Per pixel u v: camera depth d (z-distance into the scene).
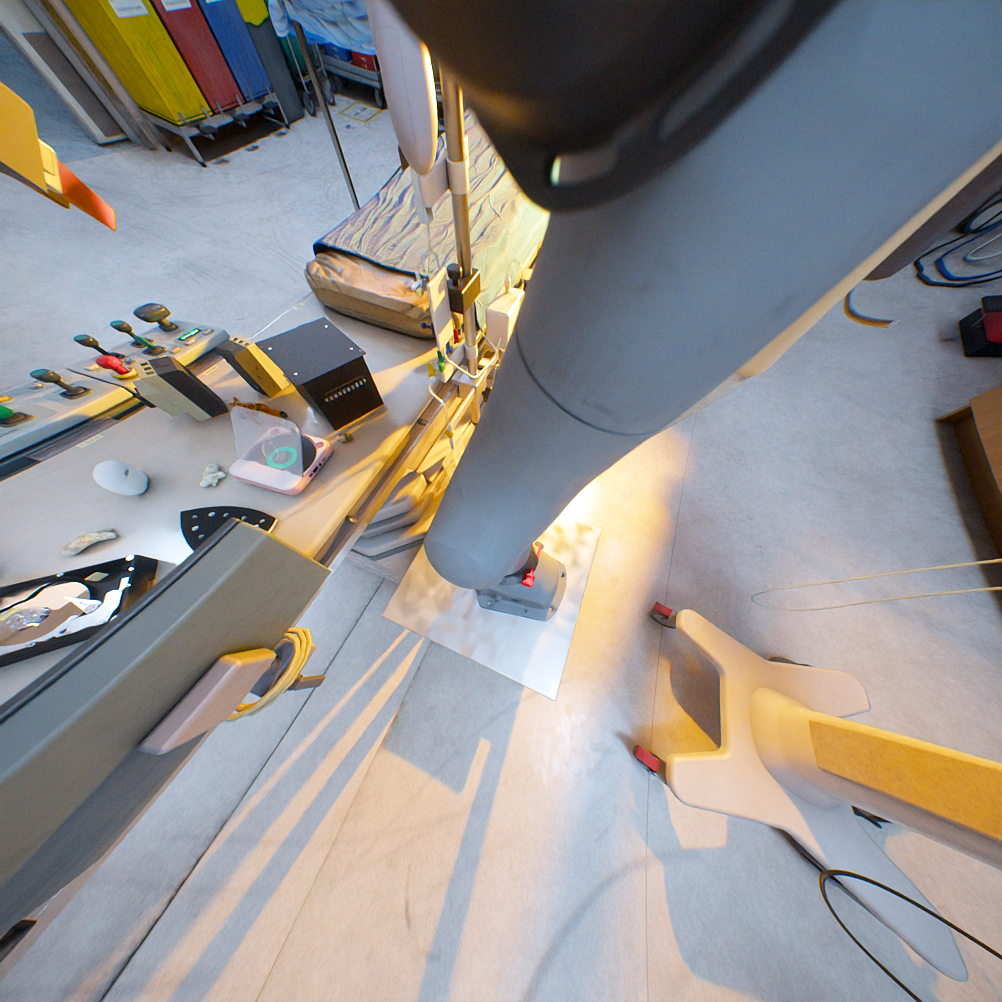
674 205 0.083
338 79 4.159
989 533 1.376
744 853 0.928
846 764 0.729
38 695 0.204
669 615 1.097
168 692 0.258
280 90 3.474
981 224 2.287
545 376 0.137
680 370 0.113
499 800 0.956
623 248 0.093
